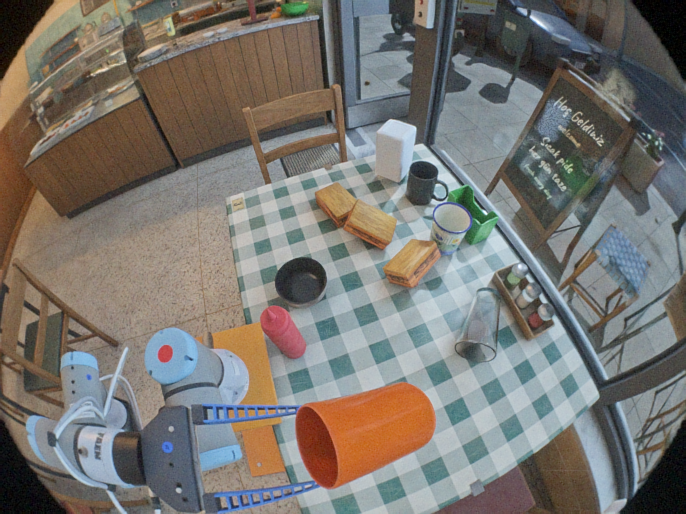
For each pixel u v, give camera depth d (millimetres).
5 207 1789
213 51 1573
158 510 174
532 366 540
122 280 1608
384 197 838
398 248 736
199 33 1688
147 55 1395
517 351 564
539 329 581
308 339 614
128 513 807
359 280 690
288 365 583
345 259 725
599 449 555
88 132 1546
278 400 541
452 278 679
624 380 517
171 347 380
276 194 868
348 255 731
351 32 1669
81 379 274
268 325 457
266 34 1616
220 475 1005
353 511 410
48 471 539
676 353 336
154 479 185
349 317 639
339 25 1629
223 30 1516
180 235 1790
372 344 601
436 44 889
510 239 953
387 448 225
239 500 200
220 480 991
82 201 1916
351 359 585
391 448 228
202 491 201
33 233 1973
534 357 551
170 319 1451
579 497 613
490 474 425
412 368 566
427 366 566
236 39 1569
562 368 526
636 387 467
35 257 1784
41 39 1609
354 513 408
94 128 1552
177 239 1772
